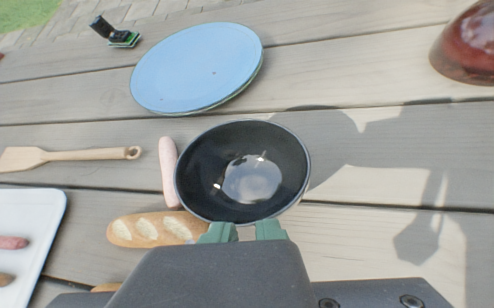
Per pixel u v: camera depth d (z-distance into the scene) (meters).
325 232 0.250
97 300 0.063
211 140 0.249
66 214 0.358
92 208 0.349
